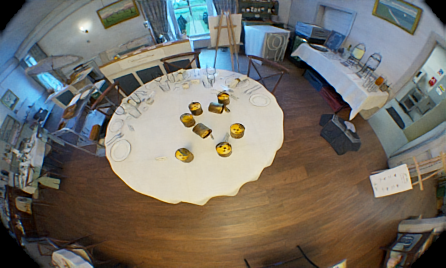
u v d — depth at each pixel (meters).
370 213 0.861
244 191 1.310
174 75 1.254
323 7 1.337
